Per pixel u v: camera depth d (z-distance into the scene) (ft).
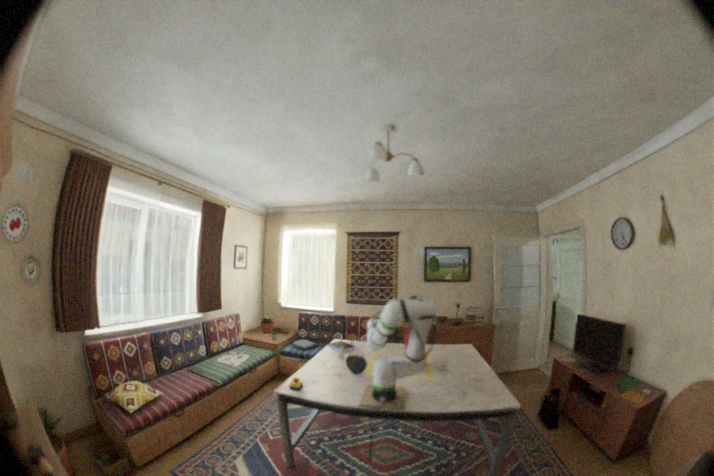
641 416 1.981
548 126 3.957
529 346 9.201
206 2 1.430
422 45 2.605
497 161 6.165
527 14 1.591
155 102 3.014
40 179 1.591
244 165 6.822
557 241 13.515
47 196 1.895
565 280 11.748
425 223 11.241
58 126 1.723
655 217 3.114
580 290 8.616
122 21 0.968
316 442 5.183
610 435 2.531
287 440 4.062
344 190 9.669
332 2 1.887
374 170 5.371
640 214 3.702
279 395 4.042
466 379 4.823
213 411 5.166
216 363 6.905
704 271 1.427
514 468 3.446
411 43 2.589
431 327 9.286
